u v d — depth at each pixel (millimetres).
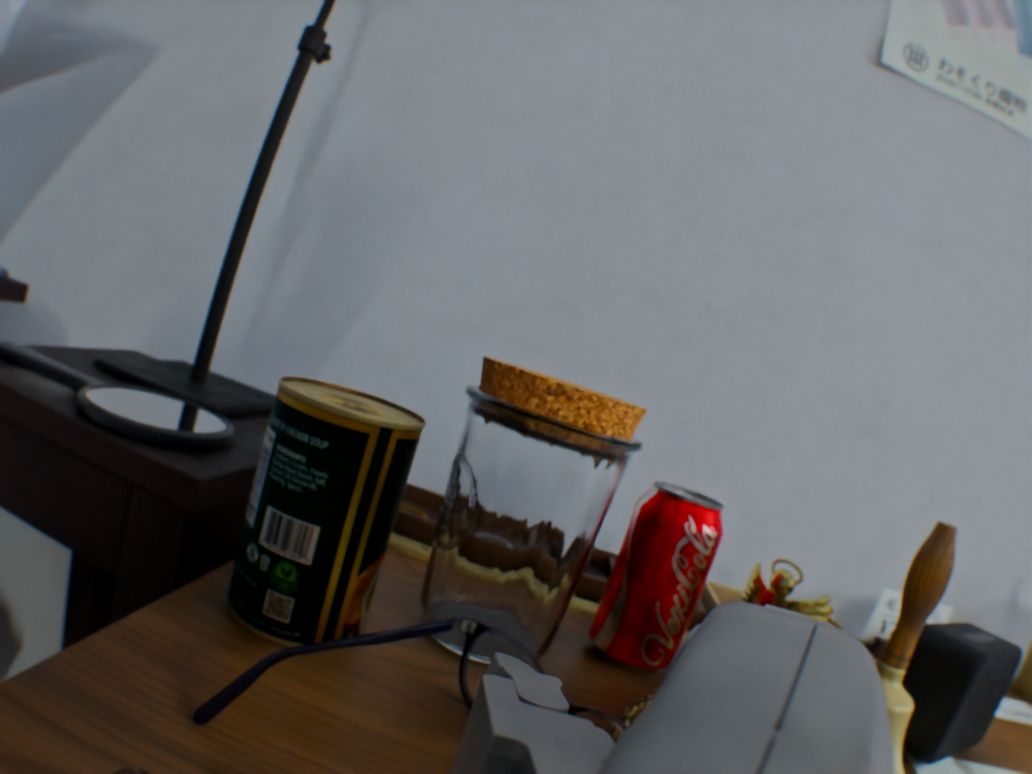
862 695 73
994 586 602
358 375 663
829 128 608
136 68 683
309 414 286
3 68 707
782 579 381
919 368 606
